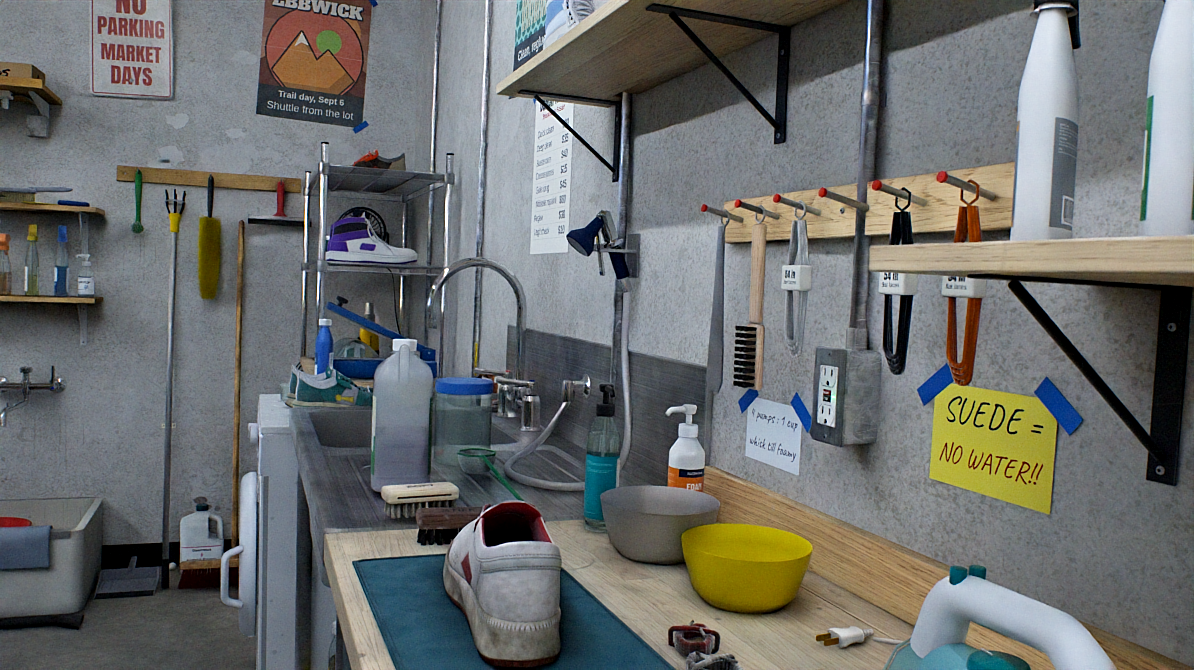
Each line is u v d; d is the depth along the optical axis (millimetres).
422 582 956
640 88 1564
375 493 1378
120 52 3410
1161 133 511
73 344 3433
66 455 3448
